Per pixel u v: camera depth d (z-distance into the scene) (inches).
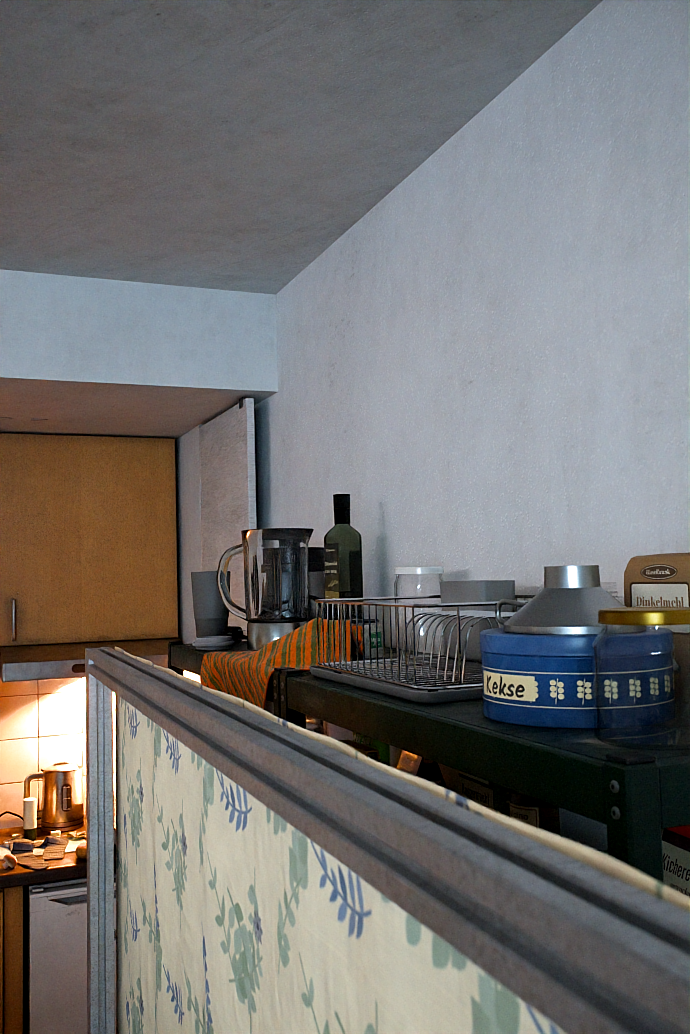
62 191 75.44
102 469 130.33
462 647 56.22
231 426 110.06
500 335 61.67
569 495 54.86
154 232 84.67
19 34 53.95
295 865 29.22
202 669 73.39
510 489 60.61
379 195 77.62
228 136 66.69
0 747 135.88
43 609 126.48
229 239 86.83
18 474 126.31
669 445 47.27
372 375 80.34
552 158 56.38
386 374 77.76
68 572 127.92
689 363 46.00
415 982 21.41
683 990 10.62
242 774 27.74
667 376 47.39
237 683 64.61
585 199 53.47
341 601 51.81
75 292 96.24
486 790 55.66
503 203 61.33
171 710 39.36
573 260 54.48
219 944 38.14
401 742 41.56
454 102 62.71
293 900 29.45
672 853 42.06
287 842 30.02
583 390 53.63
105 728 64.28
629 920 13.02
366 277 81.44
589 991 12.69
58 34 54.01
